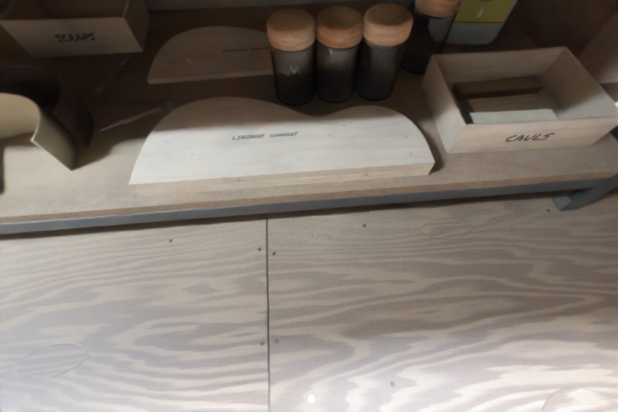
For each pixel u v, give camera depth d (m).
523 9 0.791
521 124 0.477
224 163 0.480
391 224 0.617
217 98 0.562
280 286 0.553
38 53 0.679
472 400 0.461
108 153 0.540
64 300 0.543
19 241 0.605
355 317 0.524
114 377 0.480
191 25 0.757
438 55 0.571
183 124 0.527
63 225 0.510
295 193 0.492
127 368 0.486
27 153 0.541
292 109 0.596
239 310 0.531
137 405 0.461
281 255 0.584
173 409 0.457
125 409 0.459
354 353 0.494
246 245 0.596
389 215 0.628
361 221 0.622
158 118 0.586
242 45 0.692
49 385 0.477
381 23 0.476
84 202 0.486
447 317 0.522
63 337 0.512
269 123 0.526
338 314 0.526
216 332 0.513
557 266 0.569
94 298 0.544
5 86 0.553
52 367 0.489
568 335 0.508
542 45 0.740
